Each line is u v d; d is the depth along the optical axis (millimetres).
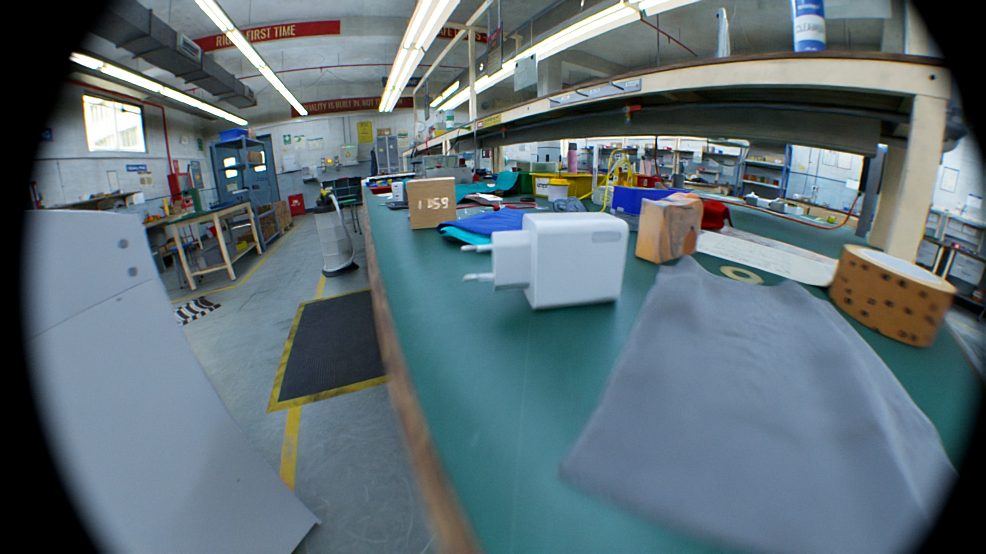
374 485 695
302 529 491
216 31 2019
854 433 60
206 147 4605
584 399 109
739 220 542
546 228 156
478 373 125
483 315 173
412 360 133
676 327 141
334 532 540
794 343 124
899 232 210
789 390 94
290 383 1052
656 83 549
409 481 723
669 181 3071
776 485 59
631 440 87
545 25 2514
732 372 112
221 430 347
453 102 3531
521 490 74
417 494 686
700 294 176
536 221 158
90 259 152
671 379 110
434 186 377
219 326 1440
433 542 560
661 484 70
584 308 180
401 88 2556
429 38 1483
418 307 183
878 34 1246
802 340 122
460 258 274
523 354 138
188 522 241
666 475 73
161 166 3039
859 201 2429
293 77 4611
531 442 91
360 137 6649
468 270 244
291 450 754
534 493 73
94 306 160
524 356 136
